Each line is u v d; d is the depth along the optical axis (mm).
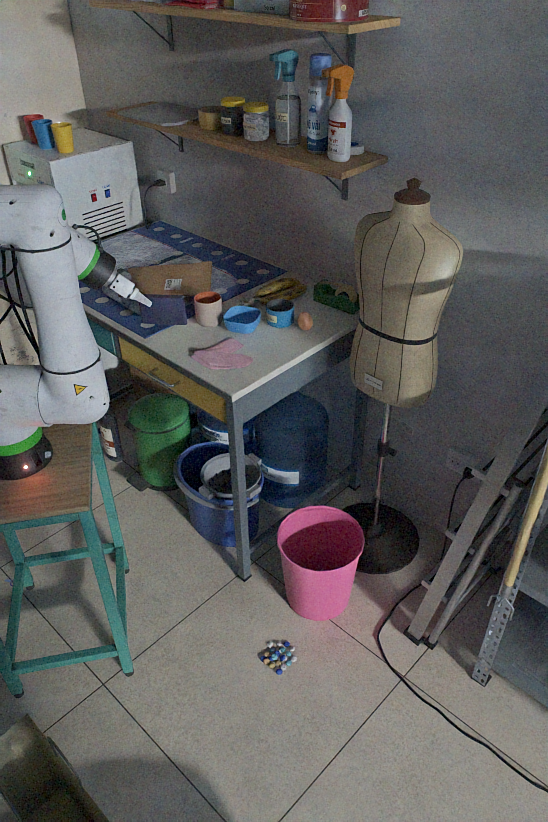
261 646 1901
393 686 1796
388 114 1665
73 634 1940
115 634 1700
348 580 1873
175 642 1915
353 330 1939
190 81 2114
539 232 1527
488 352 1779
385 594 2042
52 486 1463
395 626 1949
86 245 1619
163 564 2149
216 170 2221
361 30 1447
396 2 1518
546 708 1739
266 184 2084
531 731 1690
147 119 2039
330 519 1992
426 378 1702
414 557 2157
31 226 1134
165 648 1899
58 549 2205
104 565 1536
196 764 1635
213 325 1872
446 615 1769
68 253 1203
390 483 2317
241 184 2165
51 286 1209
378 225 1561
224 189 2236
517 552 1426
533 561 1560
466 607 1999
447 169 1620
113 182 2407
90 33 2364
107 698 1778
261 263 2221
